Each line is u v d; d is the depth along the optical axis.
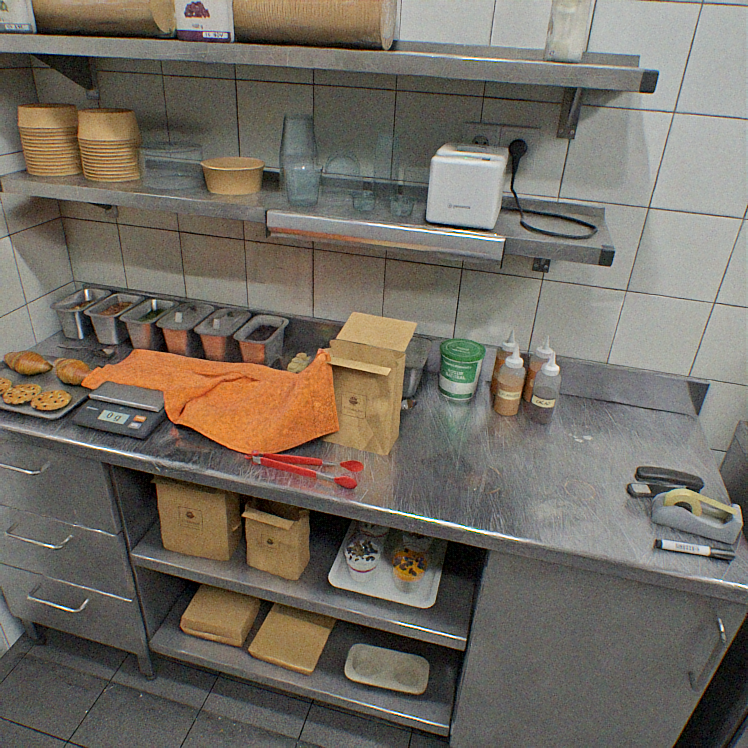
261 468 1.250
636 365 1.511
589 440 1.399
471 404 1.513
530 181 1.370
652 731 1.277
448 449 1.341
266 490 1.212
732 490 1.469
